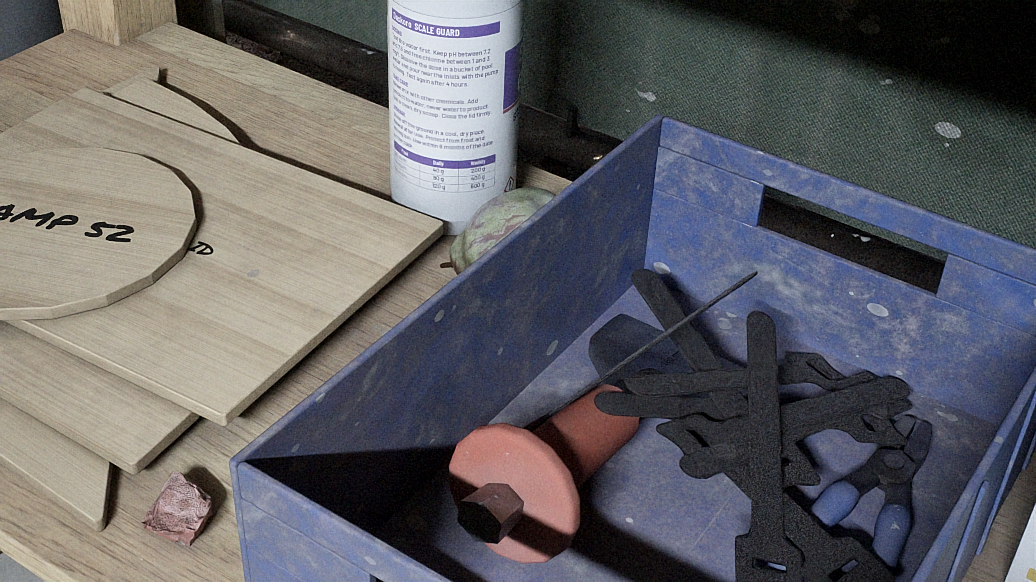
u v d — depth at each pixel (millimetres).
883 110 979
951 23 917
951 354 748
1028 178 940
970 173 964
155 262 808
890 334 766
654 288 777
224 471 722
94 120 954
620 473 714
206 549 678
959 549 581
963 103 941
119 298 791
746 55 1023
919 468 721
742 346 802
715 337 808
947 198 984
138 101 995
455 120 841
